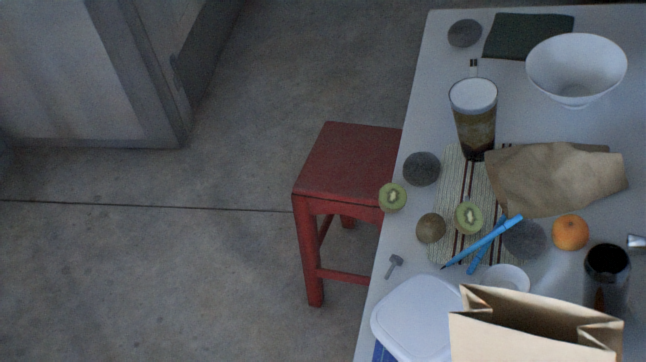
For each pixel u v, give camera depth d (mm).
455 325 1051
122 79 2787
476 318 1051
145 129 2943
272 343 2357
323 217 2631
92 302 2585
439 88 1811
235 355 2354
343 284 2444
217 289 2523
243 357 2345
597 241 1469
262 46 3283
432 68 1859
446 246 1521
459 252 1507
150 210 2802
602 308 1276
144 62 2710
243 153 2898
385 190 1591
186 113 2997
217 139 2972
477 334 1042
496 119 1715
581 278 1426
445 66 1855
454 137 1705
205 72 3154
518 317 1086
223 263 2586
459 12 1972
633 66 1740
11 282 2707
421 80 1840
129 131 2973
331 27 3277
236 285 2519
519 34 1869
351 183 2079
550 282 1432
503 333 1018
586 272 1250
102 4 2566
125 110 2898
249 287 2505
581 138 1636
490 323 1061
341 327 2347
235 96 3111
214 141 2968
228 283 2530
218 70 3236
